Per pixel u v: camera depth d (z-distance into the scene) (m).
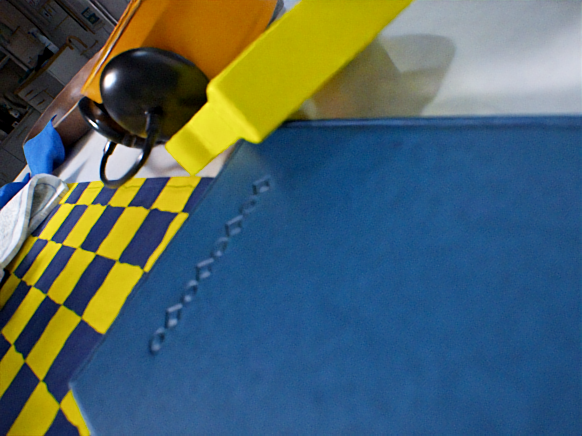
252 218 0.121
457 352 0.065
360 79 0.160
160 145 0.255
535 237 0.068
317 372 0.079
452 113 0.120
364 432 0.067
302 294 0.092
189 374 0.099
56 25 3.504
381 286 0.081
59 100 0.502
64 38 3.667
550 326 0.059
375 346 0.074
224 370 0.093
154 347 0.114
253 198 0.128
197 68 0.174
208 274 0.119
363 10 0.094
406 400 0.066
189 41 0.183
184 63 0.169
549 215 0.069
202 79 0.176
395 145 0.102
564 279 0.062
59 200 0.317
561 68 0.105
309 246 0.100
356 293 0.084
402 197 0.091
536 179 0.074
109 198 0.252
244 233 0.119
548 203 0.070
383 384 0.070
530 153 0.078
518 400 0.057
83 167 0.339
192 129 0.168
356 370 0.074
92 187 0.287
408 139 0.101
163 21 0.172
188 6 0.176
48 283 0.232
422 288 0.076
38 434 0.151
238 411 0.084
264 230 0.114
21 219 0.310
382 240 0.087
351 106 0.153
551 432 0.052
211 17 0.182
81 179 0.321
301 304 0.091
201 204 0.146
